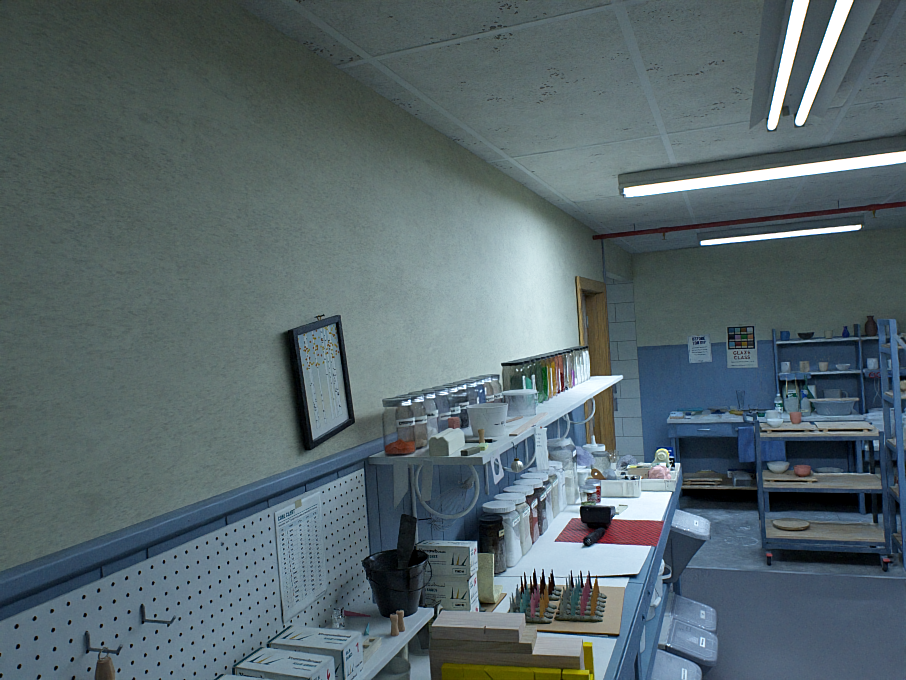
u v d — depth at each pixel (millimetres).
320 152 1730
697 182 3276
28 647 920
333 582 1613
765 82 1997
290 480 1491
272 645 1316
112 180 1132
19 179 981
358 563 1722
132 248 1162
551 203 4063
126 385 1134
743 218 5258
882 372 5183
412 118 2268
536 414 2454
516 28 1663
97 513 1069
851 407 6265
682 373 7299
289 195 1595
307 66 1697
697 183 3279
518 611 1998
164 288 1223
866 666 3593
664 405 7372
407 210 2191
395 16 1564
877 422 6146
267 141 1529
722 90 2228
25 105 997
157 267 1211
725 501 6945
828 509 6436
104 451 1087
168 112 1257
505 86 2061
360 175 1916
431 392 1954
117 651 979
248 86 1477
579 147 2820
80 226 1070
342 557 1655
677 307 7296
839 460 6816
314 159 1702
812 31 1678
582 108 2320
